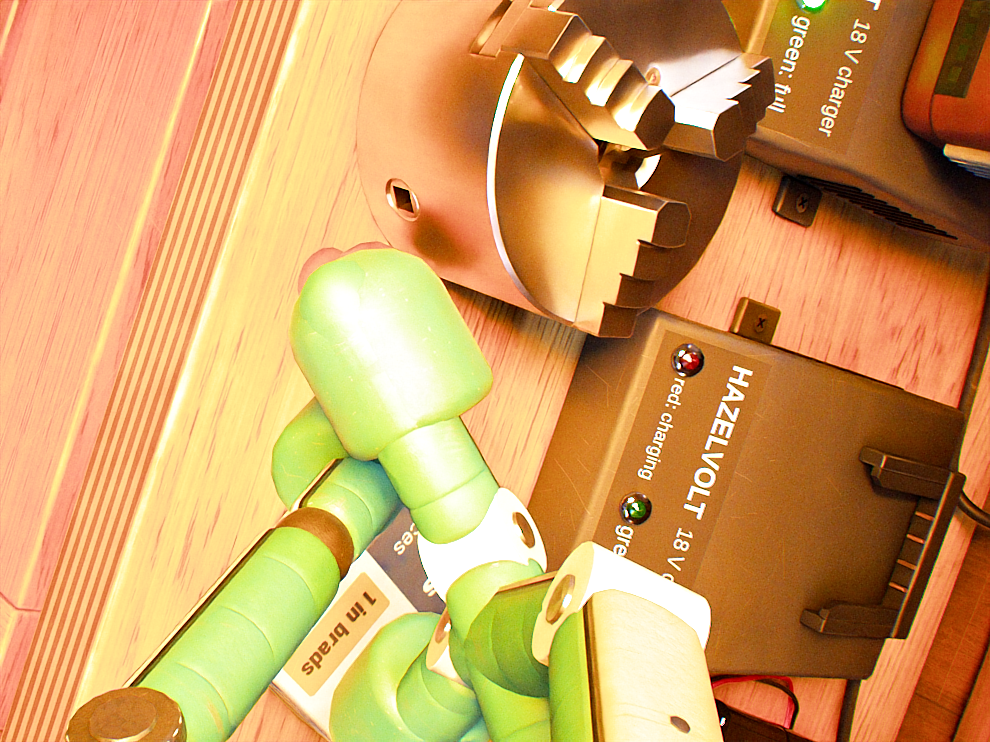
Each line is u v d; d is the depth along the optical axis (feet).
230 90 1.289
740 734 1.847
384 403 0.631
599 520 1.498
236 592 0.640
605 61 1.142
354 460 0.744
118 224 1.388
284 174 1.264
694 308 1.644
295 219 1.283
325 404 0.656
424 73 1.222
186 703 0.578
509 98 1.146
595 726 0.418
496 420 1.500
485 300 1.446
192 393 1.267
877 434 1.622
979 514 2.046
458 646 0.628
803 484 1.558
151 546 1.284
